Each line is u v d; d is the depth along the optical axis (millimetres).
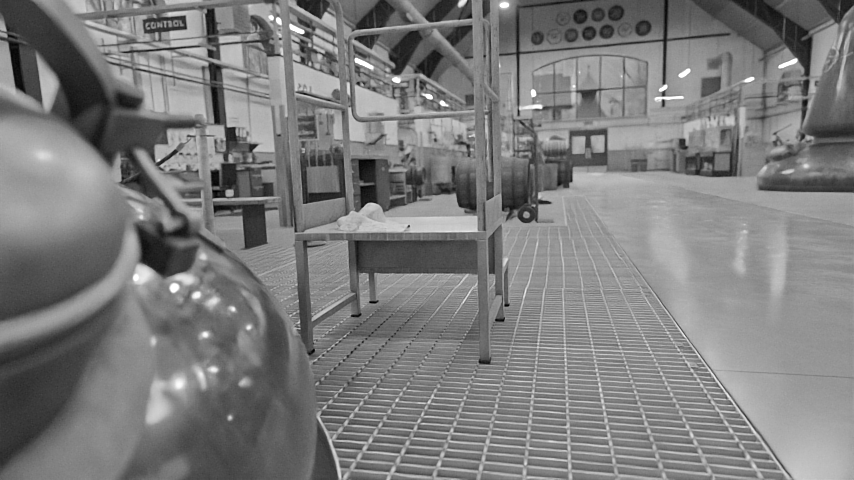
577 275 3397
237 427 744
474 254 2474
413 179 11079
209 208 2783
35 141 487
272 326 1082
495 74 2318
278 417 861
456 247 2488
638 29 27855
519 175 6875
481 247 1897
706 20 27186
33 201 430
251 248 5112
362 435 1465
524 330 2316
